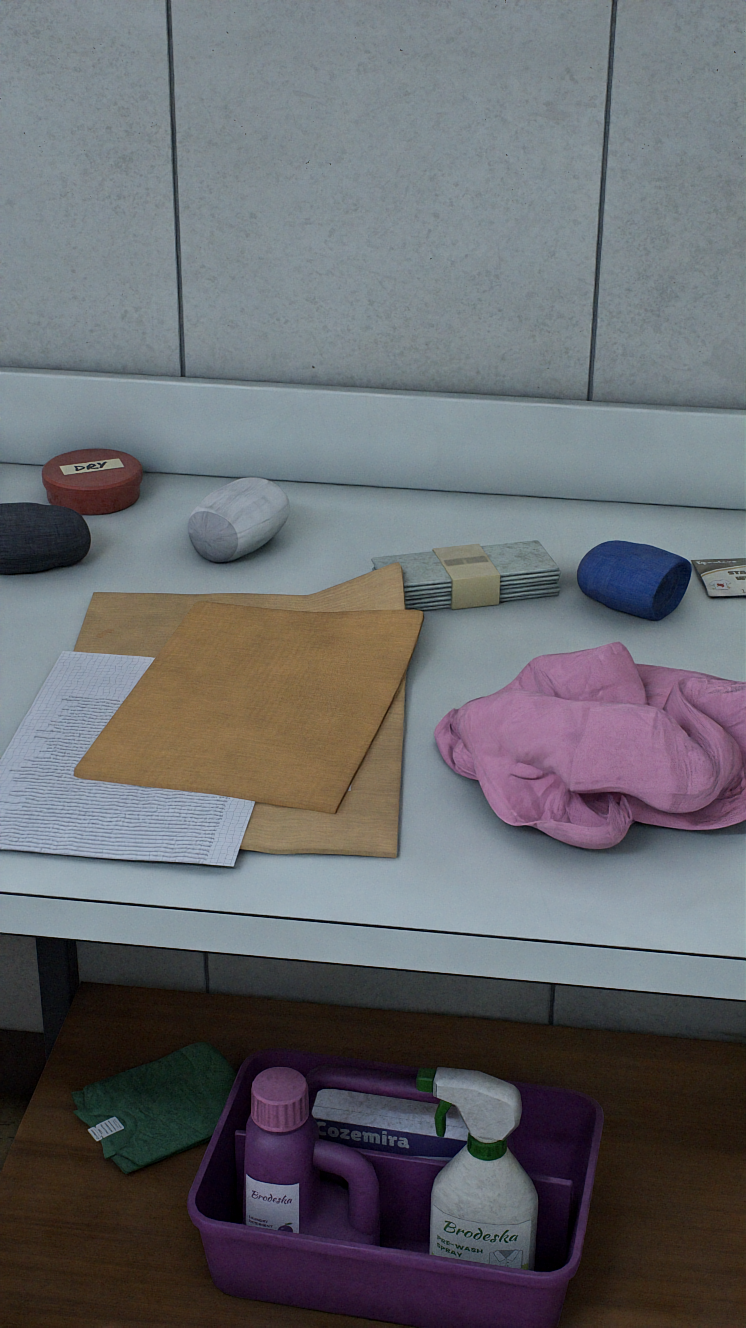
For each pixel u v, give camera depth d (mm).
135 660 1740
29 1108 2201
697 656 1764
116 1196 2086
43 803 1545
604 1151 2150
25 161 1976
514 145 1904
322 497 2045
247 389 2034
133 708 1662
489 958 1423
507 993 2377
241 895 1452
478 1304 1893
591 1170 1967
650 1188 2102
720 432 1988
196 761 1587
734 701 1518
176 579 1884
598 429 2004
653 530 1984
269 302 2011
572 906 1444
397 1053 2284
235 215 1973
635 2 1828
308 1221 1942
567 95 1875
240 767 1580
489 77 1877
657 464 2013
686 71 1850
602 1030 2322
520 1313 1888
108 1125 2169
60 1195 2087
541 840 1516
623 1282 1990
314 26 1877
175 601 1836
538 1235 1992
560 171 1909
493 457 2033
